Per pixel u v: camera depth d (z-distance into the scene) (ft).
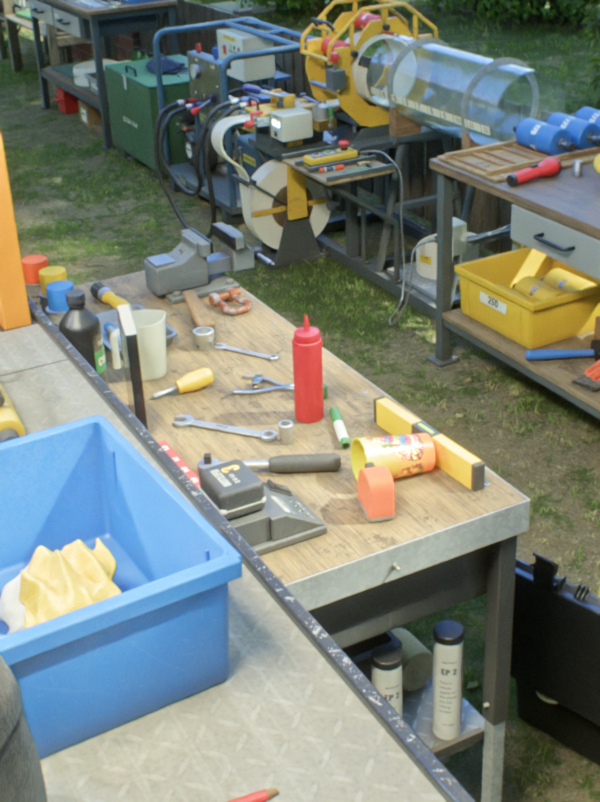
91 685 3.898
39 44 25.633
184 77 20.568
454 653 6.847
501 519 6.266
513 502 6.287
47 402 6.277
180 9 24.438
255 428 7.147
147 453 5.740
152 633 3.942
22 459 4.758
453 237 14.155
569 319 12.607
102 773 3.864
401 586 6.340
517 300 12.388
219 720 4.061
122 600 3.774
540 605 7.665
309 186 16.651
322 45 16.146
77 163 22.122
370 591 6.244
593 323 12.820
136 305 8.711
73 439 4.847
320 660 4.318
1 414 5.777
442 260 13.233
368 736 3.961
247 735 3.990
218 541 4.049
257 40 19.193
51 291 7.550
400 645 6.948
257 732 4.001
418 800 3.702
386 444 6.429
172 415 7.344
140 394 6.964
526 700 8.349
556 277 13.331
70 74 25.057
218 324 8.577
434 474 6.578
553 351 12.200
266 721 4.047
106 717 3.995
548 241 11.134
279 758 3.889
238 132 19.884
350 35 15.580
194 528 4.193
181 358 8.085
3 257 6.988
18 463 4.754
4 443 4.739
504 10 32.067
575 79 26.289
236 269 9.217
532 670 7.953
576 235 10.932
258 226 16.516
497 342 12.726
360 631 6.327
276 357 7.972
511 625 6.711
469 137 13.811
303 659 4.327
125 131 21.712
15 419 5.766
